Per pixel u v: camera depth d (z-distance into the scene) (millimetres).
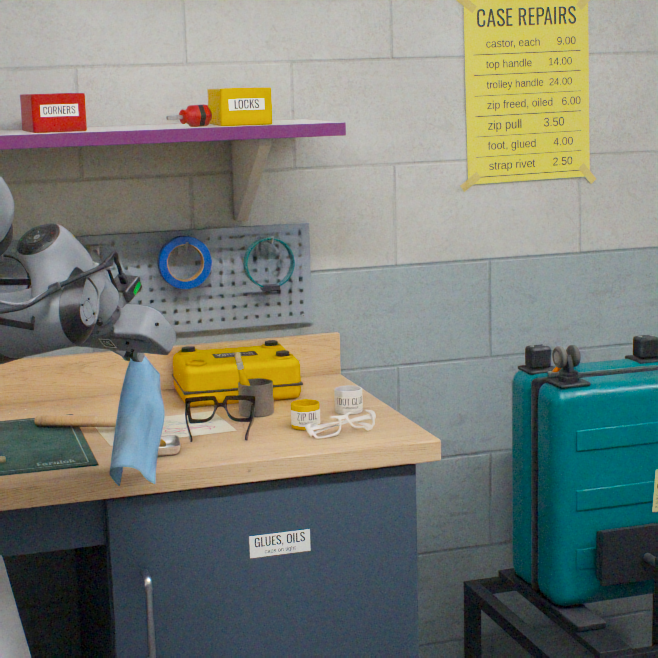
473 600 3005
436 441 2424
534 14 3002
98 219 2801
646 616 3355
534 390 2805
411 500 2445
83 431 2554
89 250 2790
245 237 2882
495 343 3111
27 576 2882
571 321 3159
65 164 2763
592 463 2746
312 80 2884
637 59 3097
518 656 3268
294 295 2935
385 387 3050
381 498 2427
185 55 2797
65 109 2521
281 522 2378
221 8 2802
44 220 2769
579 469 2739
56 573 2900
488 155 3026
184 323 2874
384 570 2452
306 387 2864
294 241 2915
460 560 3178
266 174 2888
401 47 2929
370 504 2422
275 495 2366
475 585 3026
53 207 2770
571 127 3073
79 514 2291
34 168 2746
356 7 2885
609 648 2641
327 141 2916
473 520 3171
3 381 2777
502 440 3158
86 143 2480
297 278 2930
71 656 2940
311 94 2888
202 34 2800
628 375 2801
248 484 2349
